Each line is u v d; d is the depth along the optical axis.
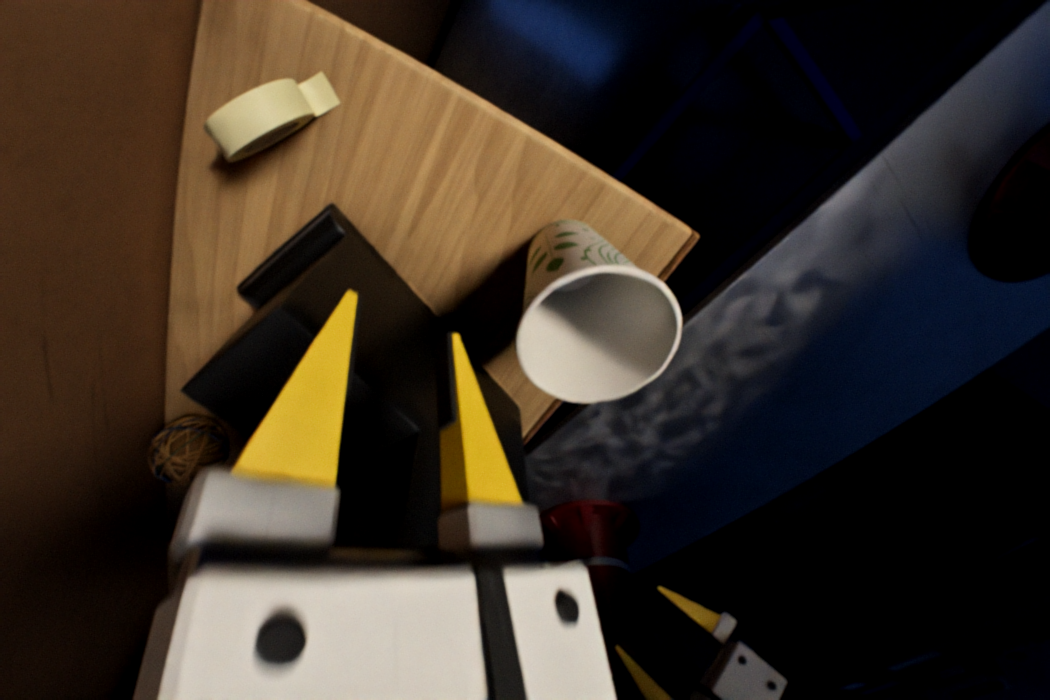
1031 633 0.886
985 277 0.419
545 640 0.068
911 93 0.347
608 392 0.205
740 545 1.943
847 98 0.973
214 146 0.231
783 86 0.963
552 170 0.243
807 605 1.505
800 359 0.486
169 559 0.535
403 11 0.534
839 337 0.467
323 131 0.229
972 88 0.310
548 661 0.066
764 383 0.508
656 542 0.735
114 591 0.395
